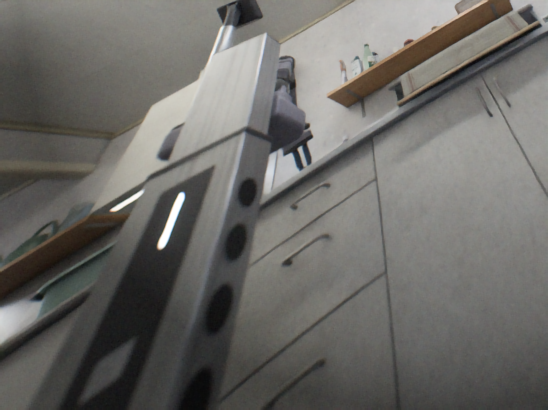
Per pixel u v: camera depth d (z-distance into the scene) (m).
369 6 2.599
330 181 1.093
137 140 2.181
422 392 0.736
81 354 0.619
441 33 1.821
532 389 0.677
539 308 0.719
